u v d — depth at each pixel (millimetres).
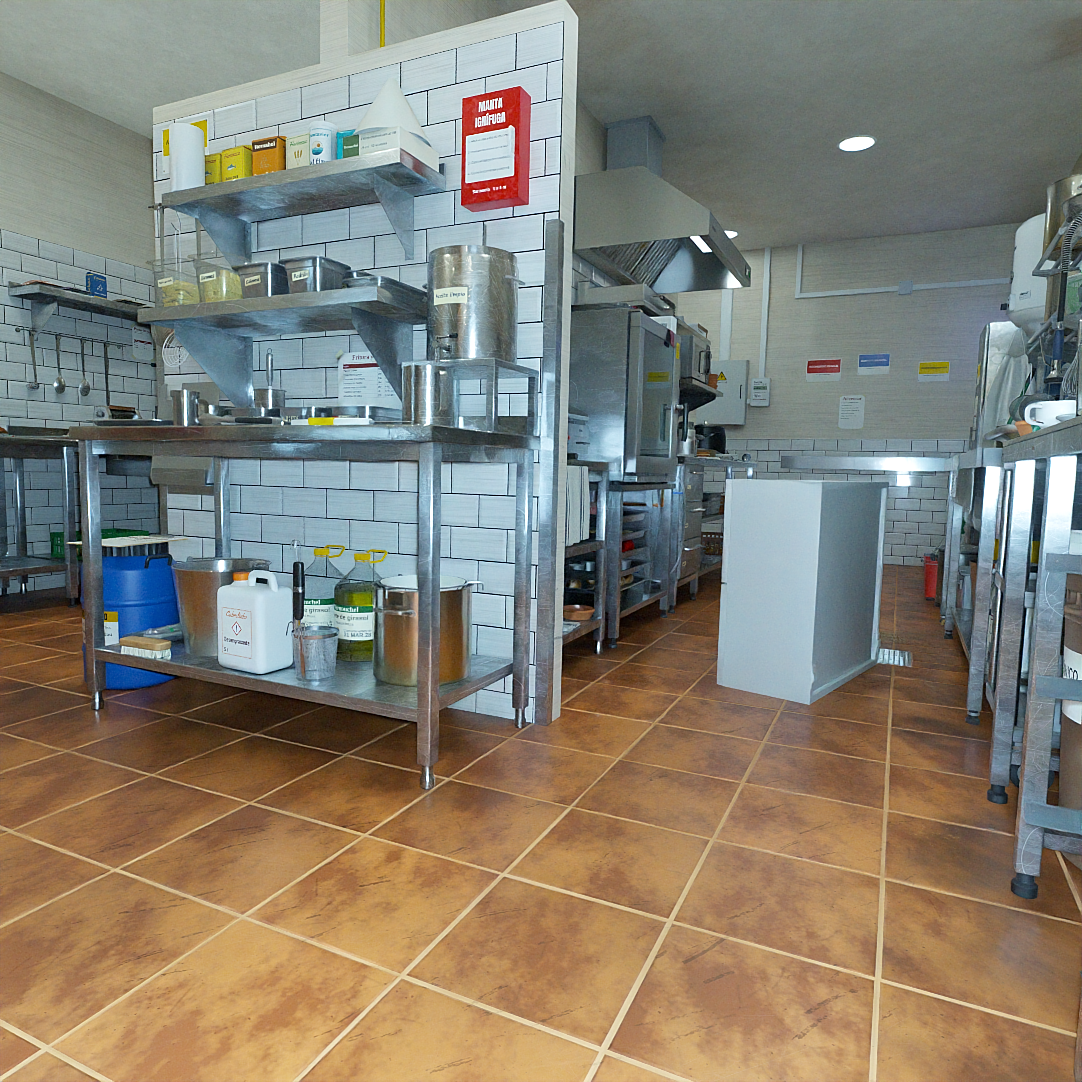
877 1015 1107
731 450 7325
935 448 6574
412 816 1699
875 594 3135
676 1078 984
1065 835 1401
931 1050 1040
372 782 1877
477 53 2242
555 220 2174
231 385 2668
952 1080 989
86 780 1850
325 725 2279
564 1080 975
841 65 3884
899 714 2509
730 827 1682
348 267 2260
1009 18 3455
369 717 2360
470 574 2391
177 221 2820
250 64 4005
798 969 1204
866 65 3878
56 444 3829
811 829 1681
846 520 2790
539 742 2178
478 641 2399
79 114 4536
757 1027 1076
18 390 4313
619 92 4213
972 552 4456
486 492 2345
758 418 7198
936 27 3537
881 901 1405
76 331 4595
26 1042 1018
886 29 3562
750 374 7199
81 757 1992
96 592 2338
